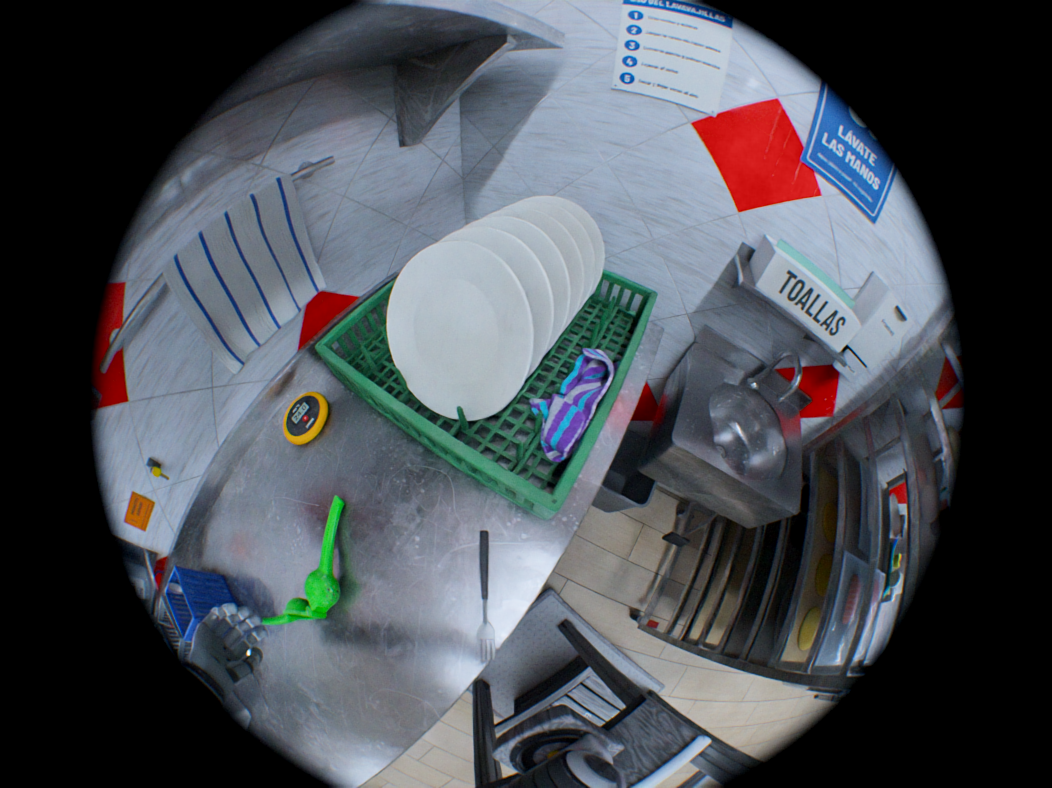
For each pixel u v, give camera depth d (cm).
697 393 52.0
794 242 29.4
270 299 29.2
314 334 47.4
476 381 39.6
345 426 43.0
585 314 60.9
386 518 35.5
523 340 33.1
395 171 41.3
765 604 36.4
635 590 99.3
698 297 53.1
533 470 39.6
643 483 103.2
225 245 17.4
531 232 36.2
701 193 35.4
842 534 25.8
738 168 26.8
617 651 71.8
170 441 19.0
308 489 36.0
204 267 15.6
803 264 26.4
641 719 20.7
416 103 27.9
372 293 54.8
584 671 51.5
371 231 46.7
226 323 23.3
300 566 28.7
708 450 44.9
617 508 104.1
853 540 25.1
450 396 42.1
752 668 23.5
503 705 57.7
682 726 14.6
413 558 32.8
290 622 21.2
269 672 14.4
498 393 37.6
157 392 15.2
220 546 25.3
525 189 54.5
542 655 71.7
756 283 32.4
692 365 56.2
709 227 39.8
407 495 37.8
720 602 55.0
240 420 34.9
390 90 24.4
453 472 40.3
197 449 25.9
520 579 32.5
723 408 60.9
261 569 26.2
